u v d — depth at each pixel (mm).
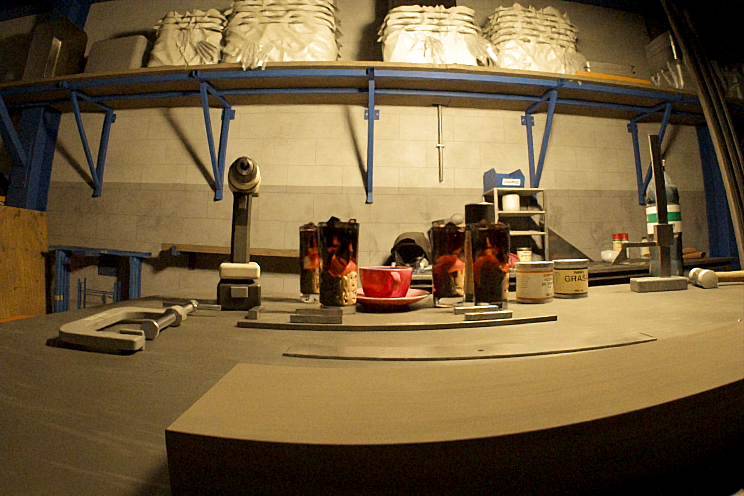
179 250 2253
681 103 2418
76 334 274
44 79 2004
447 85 2386
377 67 2148
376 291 650
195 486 106
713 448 123
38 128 2328
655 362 177
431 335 446
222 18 2184
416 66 2140
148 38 2749
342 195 2612
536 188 2385
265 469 110
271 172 2613
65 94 2251
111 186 2524
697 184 2787
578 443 120
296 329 458
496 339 415
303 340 407
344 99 2635
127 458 134
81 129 2258
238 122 2663
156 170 2567
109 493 106
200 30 2150
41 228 2343
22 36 2704
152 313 410
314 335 434
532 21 2285
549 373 182
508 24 2269
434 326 480
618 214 2697
